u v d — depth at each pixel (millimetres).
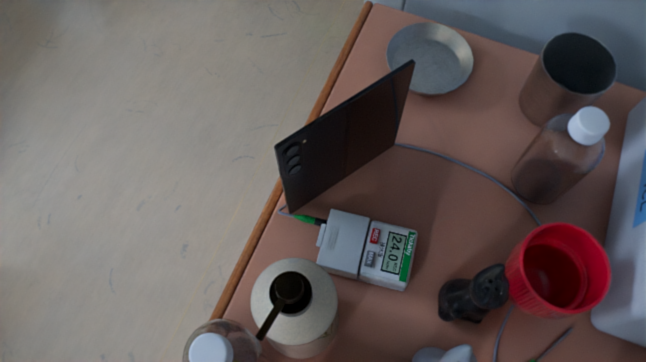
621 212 507
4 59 1683
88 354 1313
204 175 1505
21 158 1537
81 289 1379
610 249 502
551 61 570
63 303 1365
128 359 1307
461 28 705
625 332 464
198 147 1541
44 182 1504
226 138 1551
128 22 1731
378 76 610
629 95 595
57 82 1642
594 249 439
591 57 542
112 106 1602
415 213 543
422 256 525
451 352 392
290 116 1577
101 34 1714
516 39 681
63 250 1423
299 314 363
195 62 1661
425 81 603
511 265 448
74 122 1582
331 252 500
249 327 500
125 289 1378
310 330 375
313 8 1739
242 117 1578
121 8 1756
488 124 583
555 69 582
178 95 1613
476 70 611
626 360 481
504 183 554
